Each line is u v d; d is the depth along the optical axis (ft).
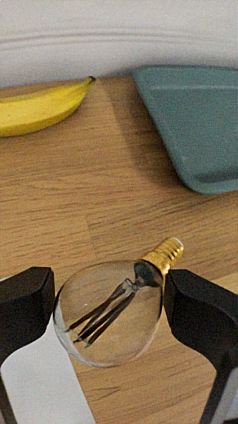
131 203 0.848
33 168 0.850
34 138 0.899
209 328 0.297
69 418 0.568
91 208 0.821
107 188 0.858
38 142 0.894
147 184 0.886
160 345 0.682
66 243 0.765
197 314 0.306
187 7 0.858
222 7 0.872
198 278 0.359
